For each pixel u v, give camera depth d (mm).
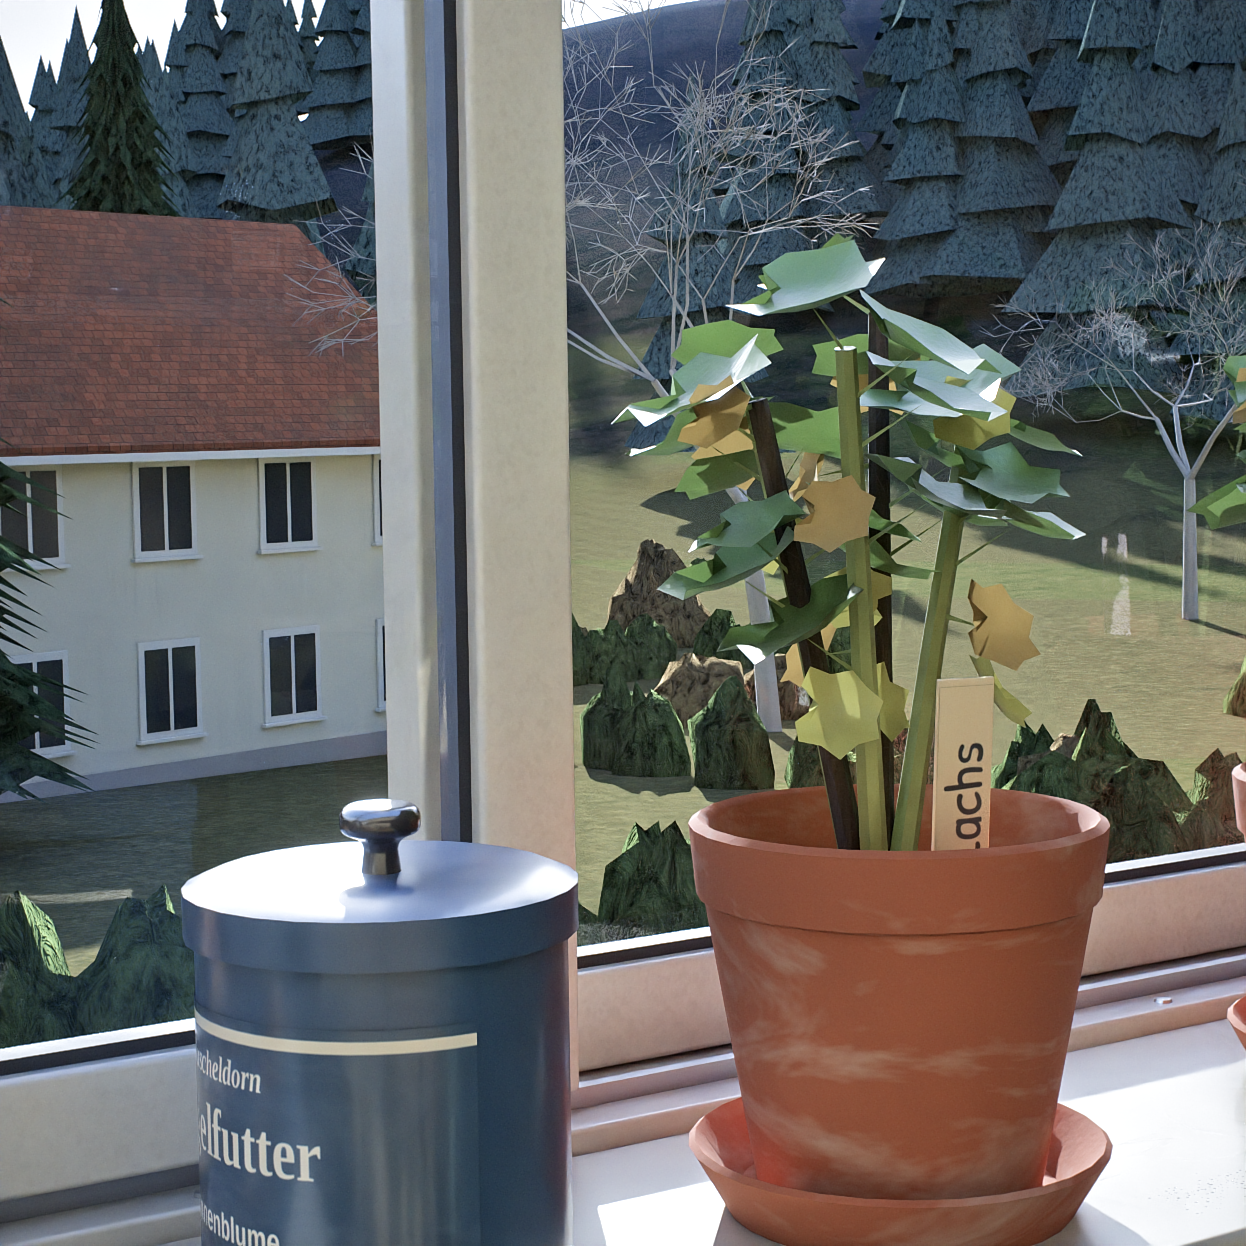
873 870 741
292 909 662
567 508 873
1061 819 831
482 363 850
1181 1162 858
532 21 852
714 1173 788
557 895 687
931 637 827
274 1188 669
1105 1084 958
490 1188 674
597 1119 893
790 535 782
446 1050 664
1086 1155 813
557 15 857
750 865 763
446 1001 663
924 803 870
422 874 705
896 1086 759
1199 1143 880
